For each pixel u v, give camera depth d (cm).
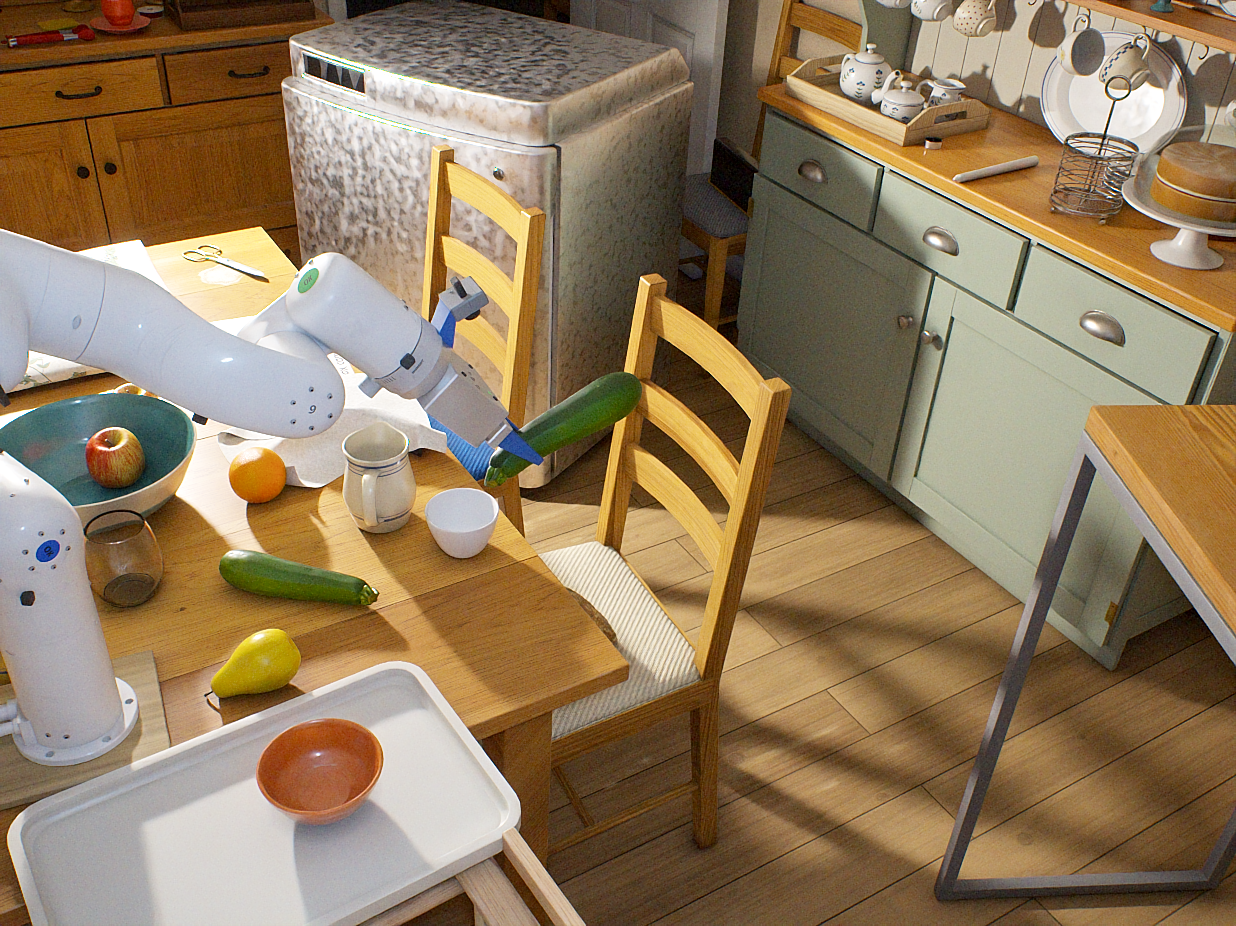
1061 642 258.1
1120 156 240.8
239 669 130.9
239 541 156.4
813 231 286.6
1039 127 273.5
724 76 376.7
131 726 127.5
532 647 142.5
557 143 245.9
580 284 271.2
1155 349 213.7
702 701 185.9
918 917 200.6
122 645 139.8
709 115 363.0
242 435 175.8
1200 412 148.0
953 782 224.9
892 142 260.9
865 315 279.6
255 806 120.1
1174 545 130.2
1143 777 227.9
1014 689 174.2
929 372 265.1
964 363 256.2
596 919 197.7
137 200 328.7
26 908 111.9
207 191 337.0
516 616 146.8
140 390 173.6
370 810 120.3
